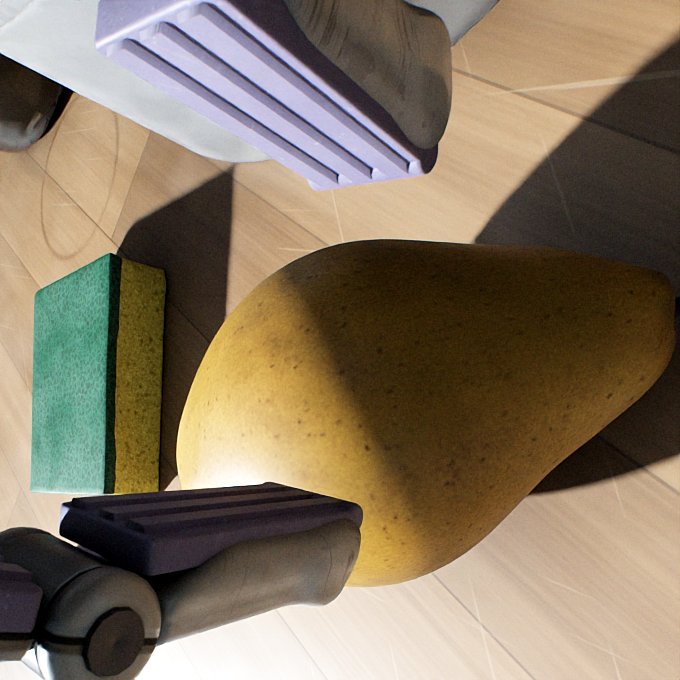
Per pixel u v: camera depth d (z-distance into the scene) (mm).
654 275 89
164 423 216
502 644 128
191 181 202
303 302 96
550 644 121
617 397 91
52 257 278
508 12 124
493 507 96
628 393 91
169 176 211
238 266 186
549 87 119
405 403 87
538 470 96
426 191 139
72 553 54
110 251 241
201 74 52
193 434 114
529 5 121
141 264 206
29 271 296
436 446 88
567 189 117
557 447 94
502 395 87
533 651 123
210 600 60
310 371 91
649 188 107
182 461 121
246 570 62
